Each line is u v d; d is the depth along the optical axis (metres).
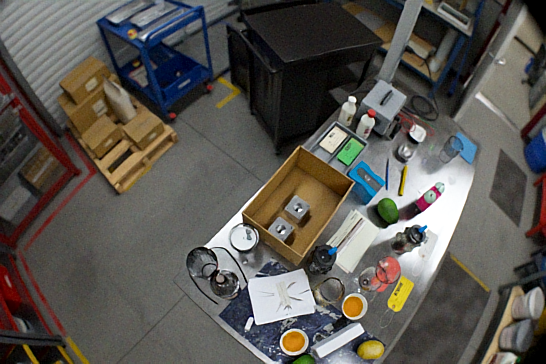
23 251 1.754
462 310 1.595
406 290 0.865
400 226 0.970
